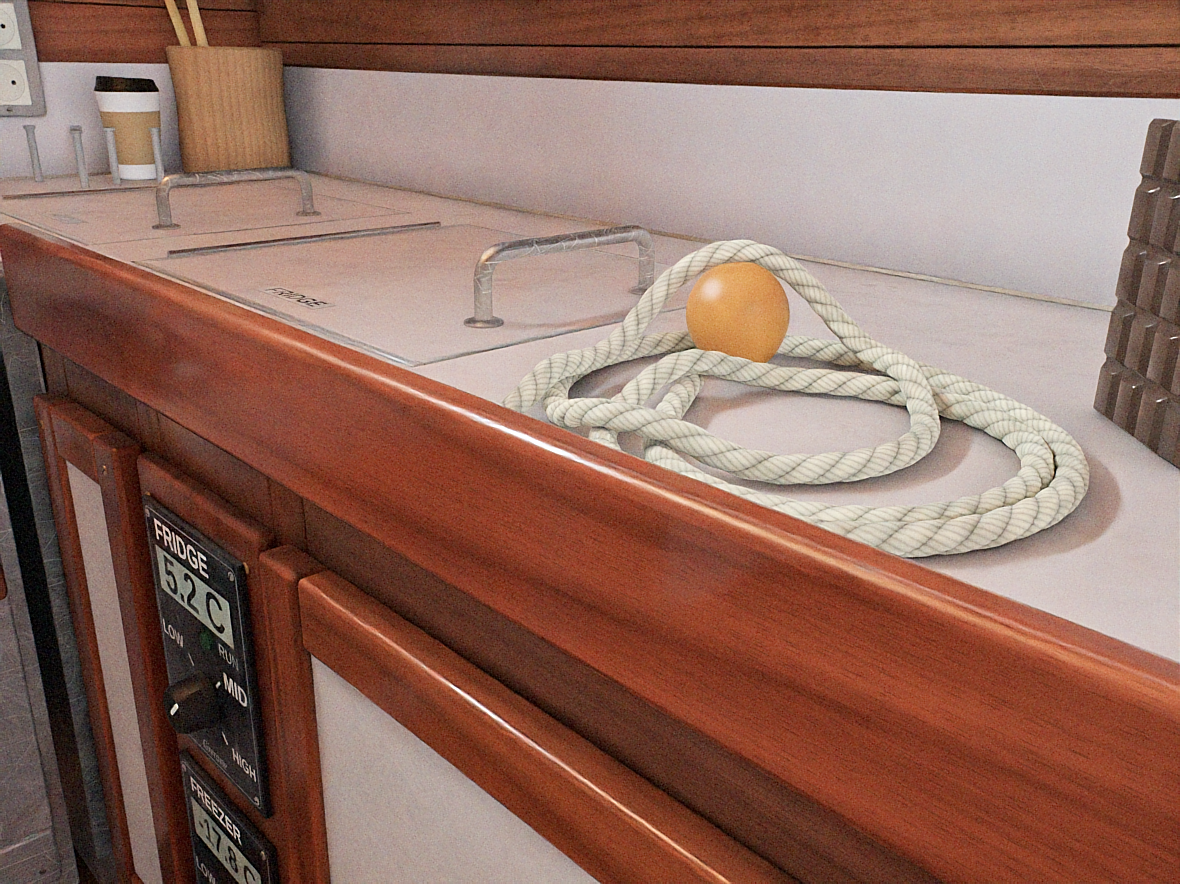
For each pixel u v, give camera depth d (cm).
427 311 62.2
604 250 82.0
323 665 48.1
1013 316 62.5
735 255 50.2
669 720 33.4
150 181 118.8
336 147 124.0
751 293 47.7
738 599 26.7
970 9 67.6
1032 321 61.4
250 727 56.3
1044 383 49.8
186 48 114.9
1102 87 63.0
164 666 67.6
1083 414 45.5
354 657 44.4
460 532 35.6
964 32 68.2
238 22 131.4
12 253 65.9
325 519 48.0
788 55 78.0
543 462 31.3
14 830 80.3
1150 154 41.3
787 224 79.7
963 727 22.6
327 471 41.7
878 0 71.9
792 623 25.5
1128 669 20.1
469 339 56.3
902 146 71.5
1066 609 29.5
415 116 111.1
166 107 126.8
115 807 80.6
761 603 26.1
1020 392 48.4
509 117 100.2
